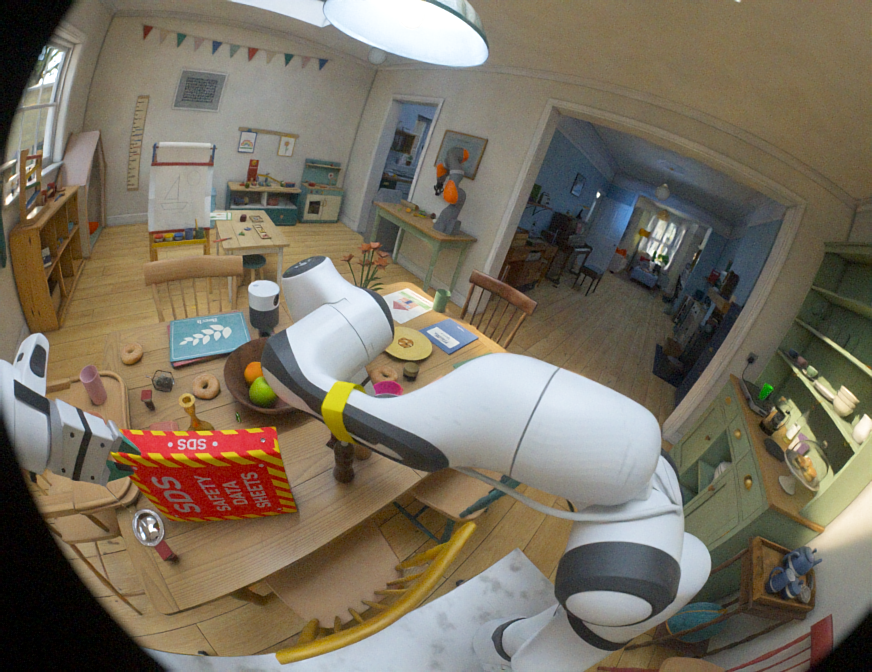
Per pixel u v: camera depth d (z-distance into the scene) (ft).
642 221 33.197
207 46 5.419
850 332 2.902
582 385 0.728
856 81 1.155
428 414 0.712
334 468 1.777
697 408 6.627
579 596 0.425
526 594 1.638
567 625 0.684
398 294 4.807
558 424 0.639
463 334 4.382
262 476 1.092
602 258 24.587
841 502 1.221
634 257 35.165
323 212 13.242
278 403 2.103
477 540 3.522
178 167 4.183
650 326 16.966
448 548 1.291
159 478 0.658
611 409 0.655
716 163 5.851
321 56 9.625
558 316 13.179
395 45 2.085
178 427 1.342
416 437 0.681
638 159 16.001
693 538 0.631
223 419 1.680
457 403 0.721
